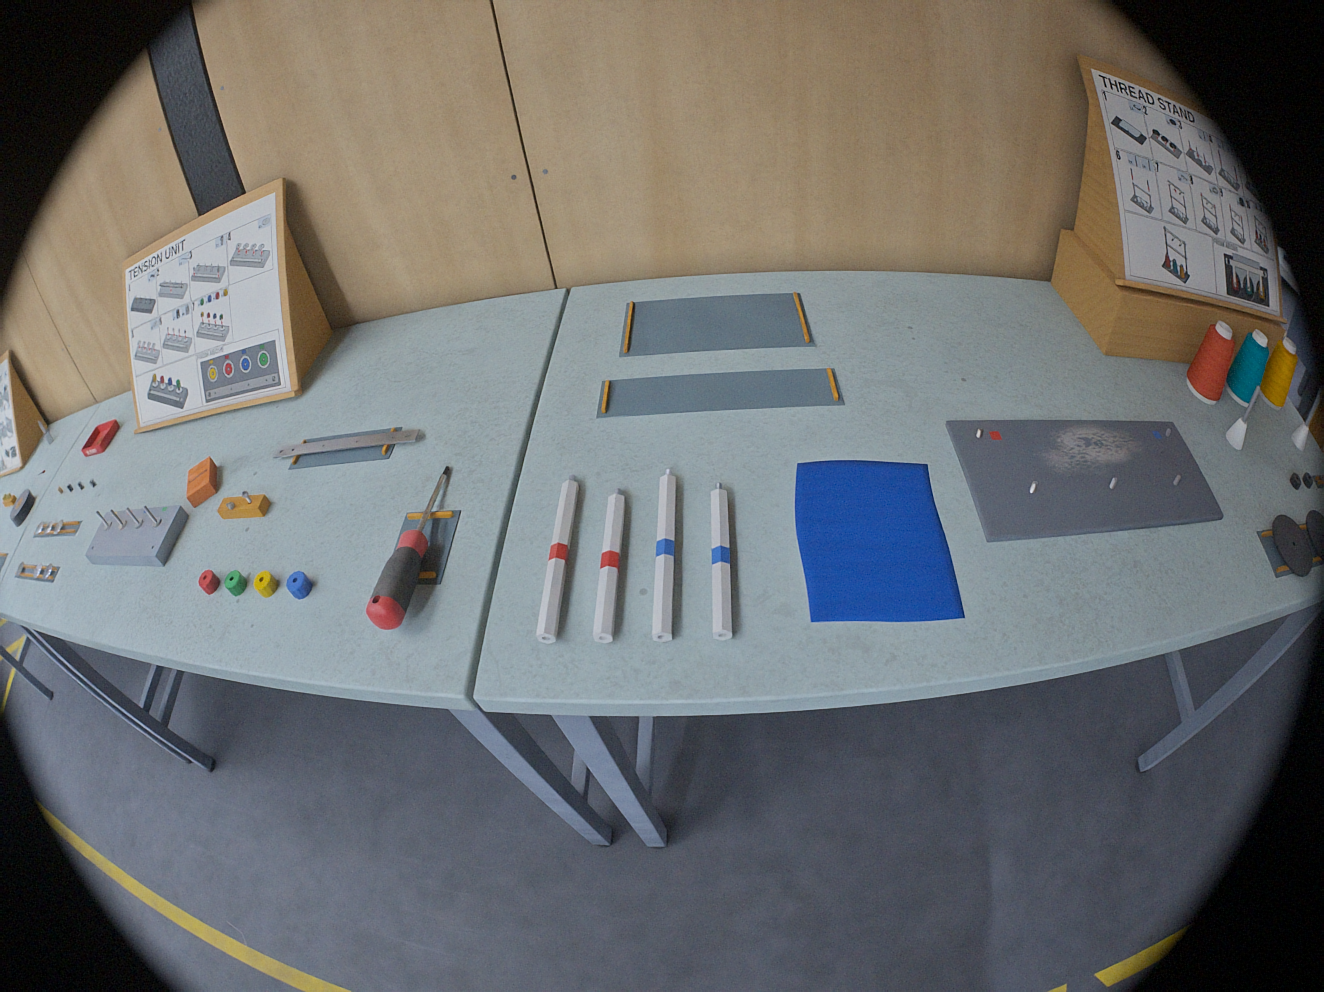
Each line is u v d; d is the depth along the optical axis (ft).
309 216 2.466
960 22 1.649
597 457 2.031
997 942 2.654
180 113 1.858
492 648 1.614
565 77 2.043
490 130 2.218
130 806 3.692
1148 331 1.963
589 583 1.716
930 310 2.388
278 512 2.082
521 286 2.826
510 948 3.121
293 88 1.928
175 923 2.964
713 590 1.604
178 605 1.839
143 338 2.543
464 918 3.268
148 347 2.558
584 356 2.411
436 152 2.282
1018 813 3.216
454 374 2.465
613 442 2.067
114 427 2.839
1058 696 3.687
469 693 1.557
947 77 1.868
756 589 1.637
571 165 2.357
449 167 2.343
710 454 1.977
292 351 2.498
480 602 1.716
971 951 2.667
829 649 1.492
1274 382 1.706
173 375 2.597
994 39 1.666
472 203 2.487
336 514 2.026
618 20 1.845
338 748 4.160
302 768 4.047
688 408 2.124
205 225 2.310
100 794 3.730
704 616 1.604
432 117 2.149
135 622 1.807
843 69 1.935
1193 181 1.607
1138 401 1.909
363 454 2.210
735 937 3.066
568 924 3.225
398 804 3.844
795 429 2.005
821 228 2.521
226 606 1.811
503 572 1.775
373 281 2.781
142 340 2.548
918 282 2.544
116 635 1.772
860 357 2.216
